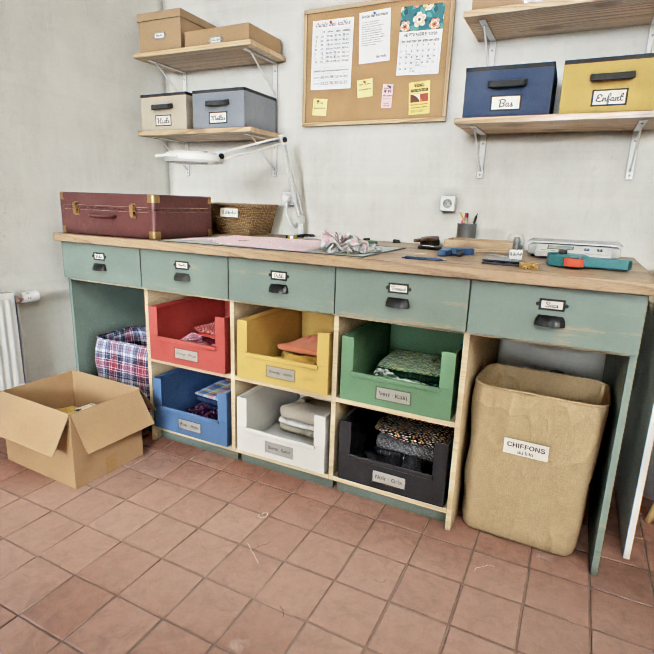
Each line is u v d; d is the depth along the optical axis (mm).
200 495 1823
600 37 1884
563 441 1493
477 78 1829
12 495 1785
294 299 1734
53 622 1261
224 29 2253
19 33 2070
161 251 1960
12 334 2102
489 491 1632
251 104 2322
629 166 1918
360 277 1609
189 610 1312
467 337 1514
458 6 2074
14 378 2140
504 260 1506
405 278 1543
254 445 1960
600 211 1995
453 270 1453
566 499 1510
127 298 2560
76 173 2385
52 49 2202
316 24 2338
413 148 2269
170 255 1943
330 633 1257
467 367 1548
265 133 2383
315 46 2361
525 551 1583
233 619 1289
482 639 1255
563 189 2037
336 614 1315
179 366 2067
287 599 1360
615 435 1386
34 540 1557
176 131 2463
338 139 2418
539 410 1516
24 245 2207
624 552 1561
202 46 2304
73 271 2209
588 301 1332
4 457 2042
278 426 2212
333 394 1764
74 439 1795
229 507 1758
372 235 2438
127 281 2074
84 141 2400
